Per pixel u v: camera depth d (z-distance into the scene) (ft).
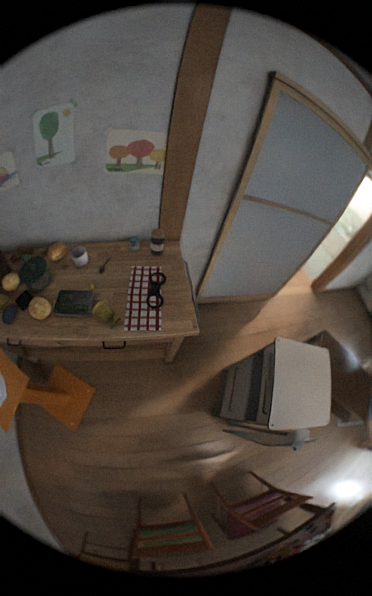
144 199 2.770
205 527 1.539
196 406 4.104
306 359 2.309
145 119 1.617
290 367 2.209
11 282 2.180
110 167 2.146
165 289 2.879
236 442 3.525
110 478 2.458
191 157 2.208
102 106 1.289
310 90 0.894
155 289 2.796
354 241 4.792
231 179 2.628
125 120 1.570
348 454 2.528
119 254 3.187
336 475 2.011
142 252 3.300
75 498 1.650
